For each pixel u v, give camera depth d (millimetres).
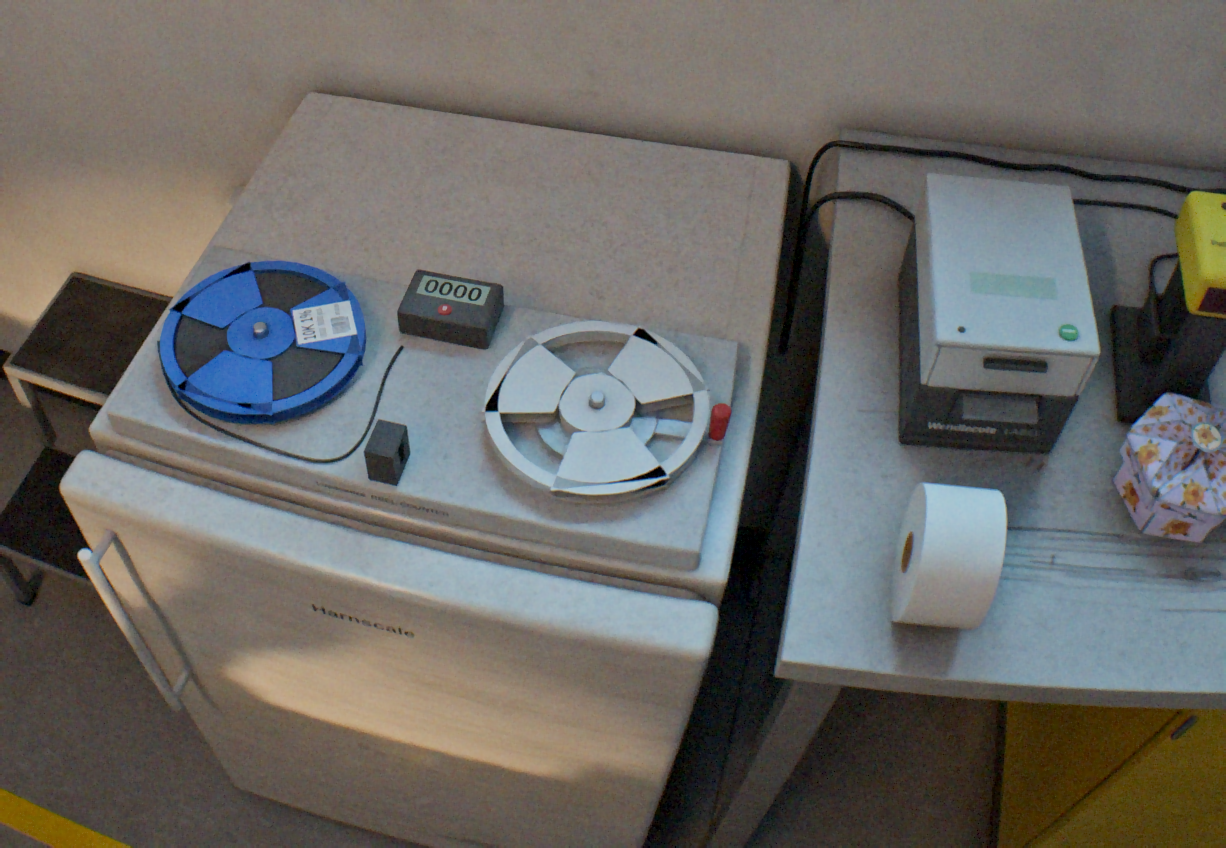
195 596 925
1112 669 610
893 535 741
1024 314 751
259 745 1151
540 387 895
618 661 766
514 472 840
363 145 1252
